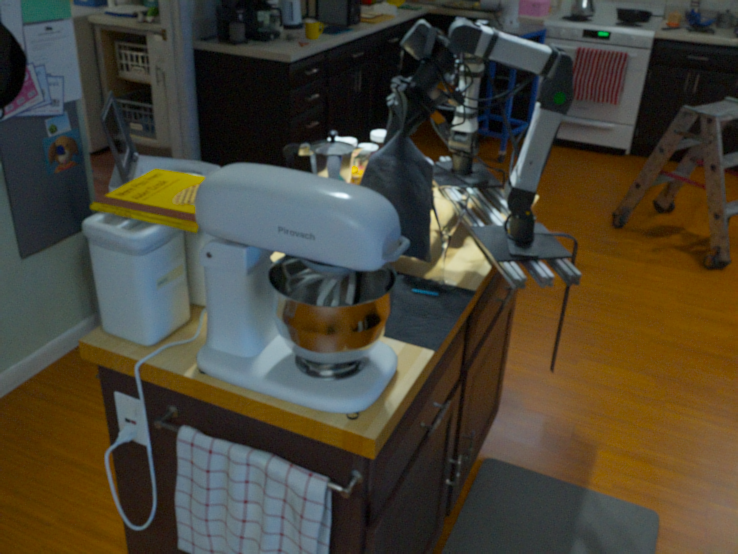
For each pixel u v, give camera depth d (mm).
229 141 4279
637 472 2489
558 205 4582
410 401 1362
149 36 4576
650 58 5133
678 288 3673
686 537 2245
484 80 5666
